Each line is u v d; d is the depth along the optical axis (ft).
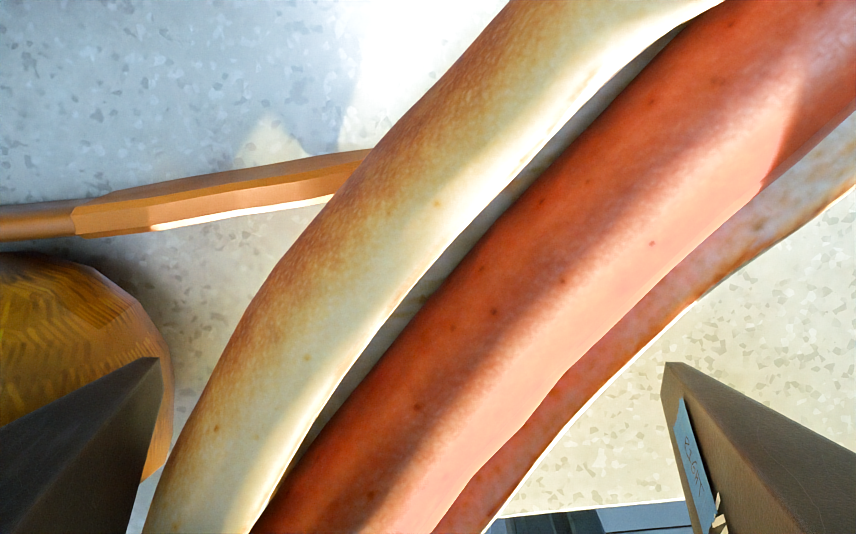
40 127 0.578
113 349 0.485
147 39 0.566
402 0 0.561
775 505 0.306
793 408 0.624
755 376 0.619
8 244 0.596
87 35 0.566
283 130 0.579
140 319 0.524
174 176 0.586
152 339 0.526
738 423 0.364
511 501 0.640
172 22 0.564
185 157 0.583
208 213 0.497
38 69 0.570
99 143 0.581
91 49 0.568
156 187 0.547
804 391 0.621
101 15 0.563
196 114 0.577
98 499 0.353
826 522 0.292
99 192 0.588
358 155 0.530
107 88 0.573
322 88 0.573
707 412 0.374
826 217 0.594
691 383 0.406
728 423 0.364
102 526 0.359
